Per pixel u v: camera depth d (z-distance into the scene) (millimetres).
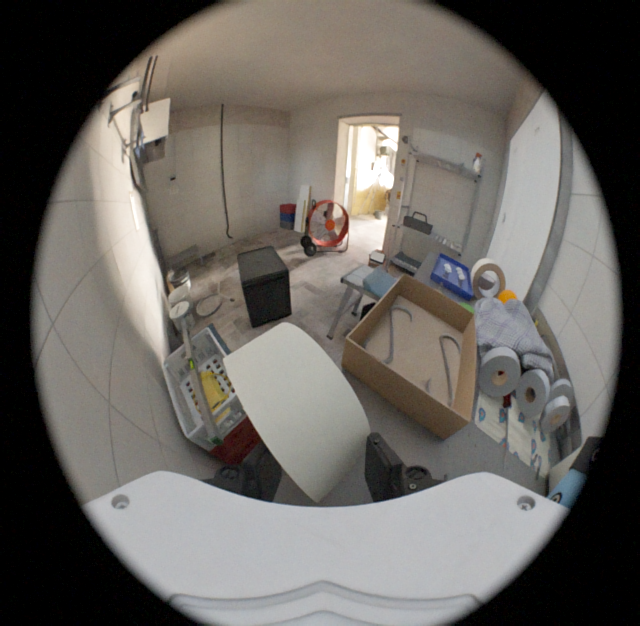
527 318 192
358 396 196
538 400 105
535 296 356
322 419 75
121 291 351
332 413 78
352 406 84
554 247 208
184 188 1766
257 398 71
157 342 670
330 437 74
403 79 850
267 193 3114
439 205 1788
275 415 69
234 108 1543
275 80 1090
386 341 258
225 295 1774
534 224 337
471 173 1042
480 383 189
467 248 1762
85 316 105
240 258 1480
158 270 1507
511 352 145
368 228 4174
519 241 518
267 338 104
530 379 132
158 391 429
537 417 119
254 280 1220
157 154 890
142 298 625
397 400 178
